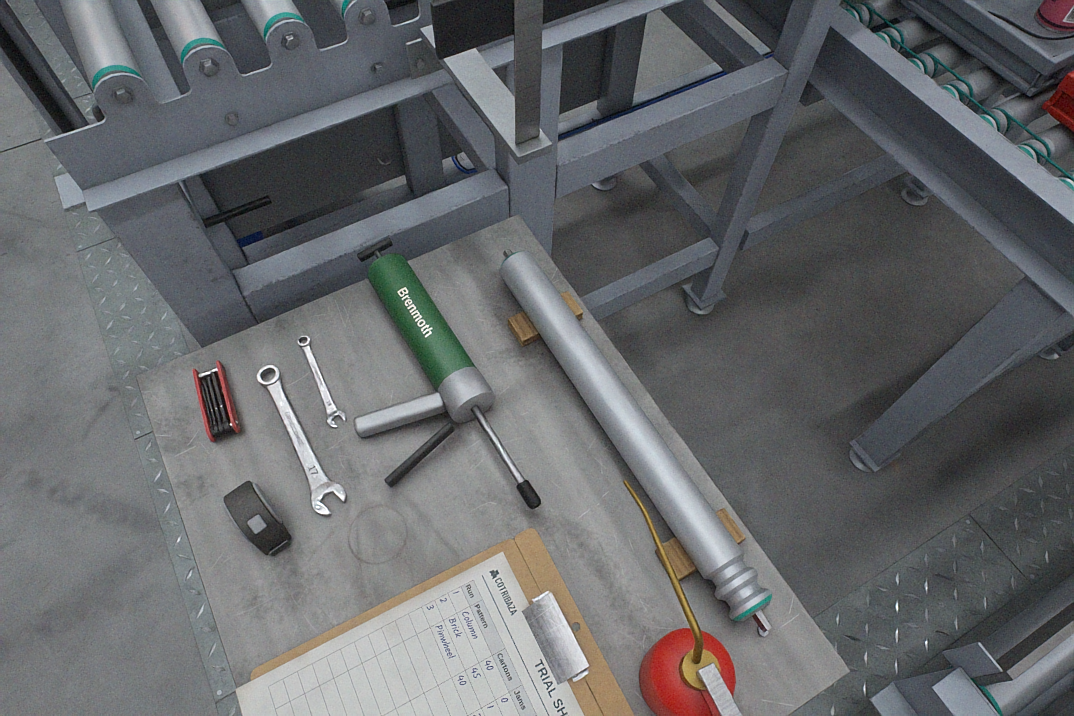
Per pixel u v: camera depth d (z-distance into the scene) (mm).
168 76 829
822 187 1823
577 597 751
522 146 712
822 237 2113
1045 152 1103
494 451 834
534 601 745
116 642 1523
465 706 695
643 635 733
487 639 726
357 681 705
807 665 720
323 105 853
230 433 842
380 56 840
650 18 2636
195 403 862
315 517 792
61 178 797
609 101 1900
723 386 1855
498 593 749
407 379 882
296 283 1054
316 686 702
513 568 763
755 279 2032
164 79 826
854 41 1227
